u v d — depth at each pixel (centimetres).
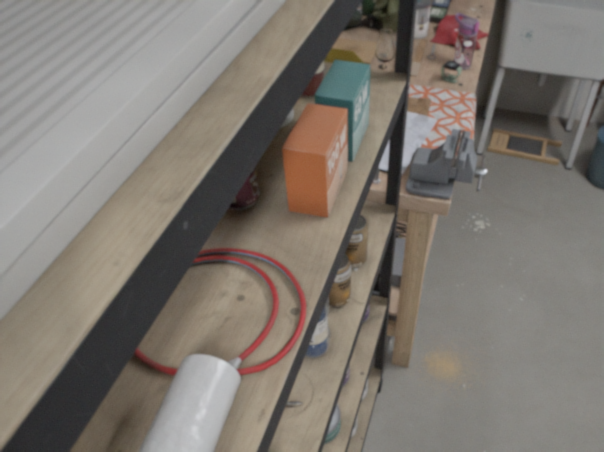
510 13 250.1
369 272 123.6
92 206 29.7
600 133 290.4
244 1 43.2
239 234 78.5
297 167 75.5
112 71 33.2
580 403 207.3
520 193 291.9
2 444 21.3
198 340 65.9
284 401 64.3
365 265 125.0
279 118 43.9
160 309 31.3
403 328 196.4
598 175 292.0
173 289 32.3
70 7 39.2
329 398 101.7
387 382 210.6
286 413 99.3
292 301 70.5
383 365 195.8
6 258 24.4
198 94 38.4
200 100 38.5
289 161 75.0
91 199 29.5
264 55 43.4
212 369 55.7
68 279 26.9
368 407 189.7
